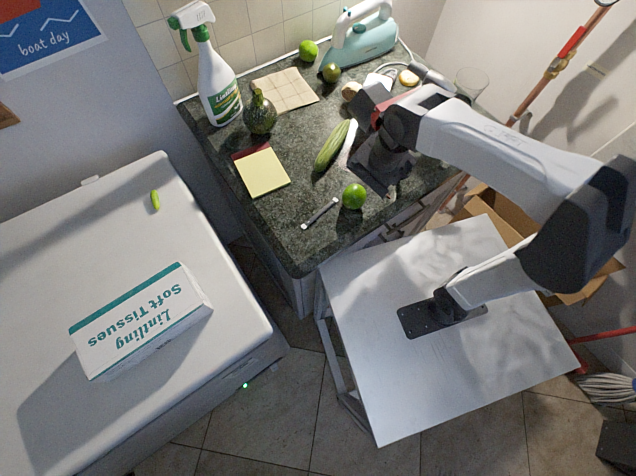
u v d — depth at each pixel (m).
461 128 0.349
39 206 0.748
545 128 1.104
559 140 1.086
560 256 0.302
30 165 0.731
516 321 0.671
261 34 0.814
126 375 0.593
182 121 0.886
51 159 0.749
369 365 0.624
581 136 1.022
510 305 0.686
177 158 0.980
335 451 1.250
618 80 0.872
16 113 0.636
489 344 0.648
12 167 0.711
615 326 1.284
